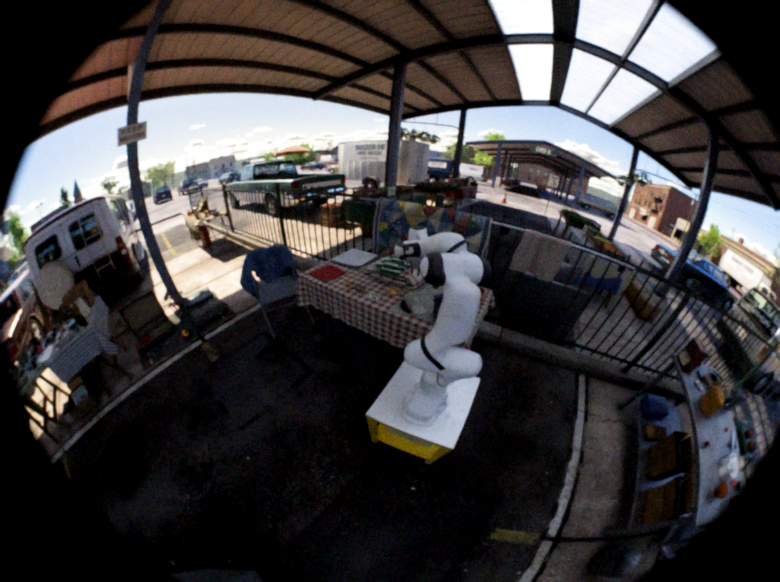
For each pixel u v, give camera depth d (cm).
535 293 186.3
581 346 161.5
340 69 355.2
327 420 125.4
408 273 144.3
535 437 115.3
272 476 80.6
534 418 129.7
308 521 59.0
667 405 88.7
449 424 77.7
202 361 143.6
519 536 49.5
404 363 105.9
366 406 139.3
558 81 363.8
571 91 386.3
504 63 330.5
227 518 41.7
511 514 65.9
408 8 138.7
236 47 139.1
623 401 127.2
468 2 110.9
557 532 44.2
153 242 149.8
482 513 69.9
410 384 95.2
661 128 239.0
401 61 331.0
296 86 394.0
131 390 86.2
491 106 658.0
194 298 196.5
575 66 239.0
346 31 195.2
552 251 126.9
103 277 130.3
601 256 110.7
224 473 70.3
